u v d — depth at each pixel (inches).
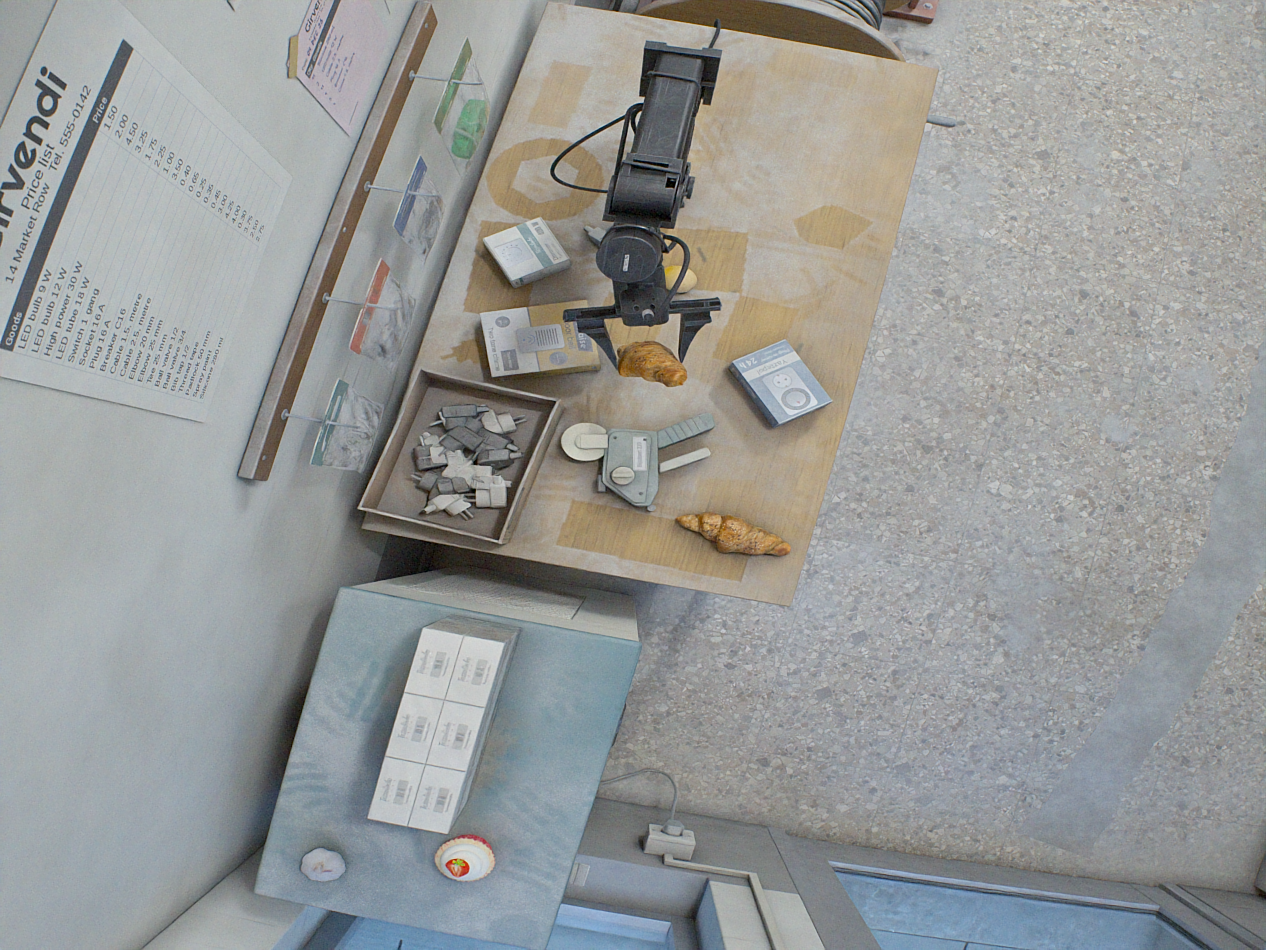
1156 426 93.21
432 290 64.69
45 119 22.71
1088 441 93.12
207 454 38.83
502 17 58.58
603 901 72.96
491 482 60.47
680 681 91.63
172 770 44.02
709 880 72.21
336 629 50.90
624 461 60.52
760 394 60.12
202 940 47.30
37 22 21.17
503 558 92.42
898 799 90.82
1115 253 94.40
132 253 28.79
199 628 43.03
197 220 31.96
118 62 24.65
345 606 50.98
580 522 61.97
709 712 91.43
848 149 63.62
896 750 91.15
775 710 91.43
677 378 47.20
